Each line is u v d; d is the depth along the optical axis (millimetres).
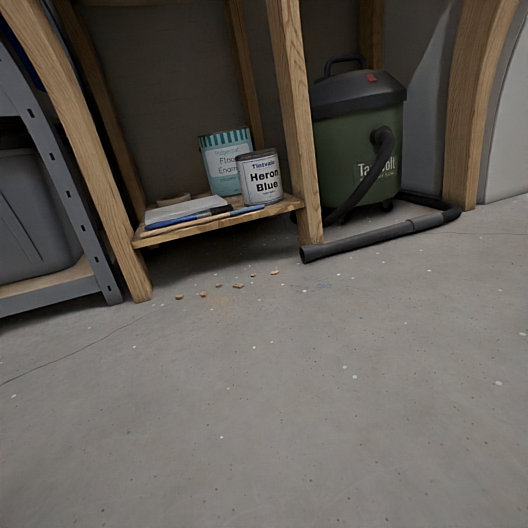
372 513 278
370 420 358
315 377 433
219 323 600
